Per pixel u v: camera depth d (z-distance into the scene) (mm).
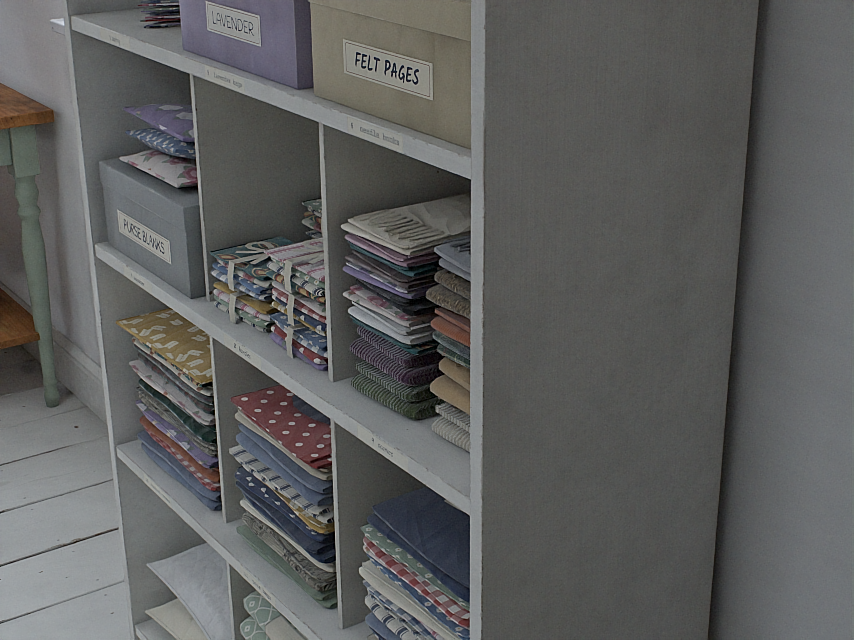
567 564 1400
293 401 1819
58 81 3051
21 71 3248
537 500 1345
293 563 1790
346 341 1572
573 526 1388
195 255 1814
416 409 1475
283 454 1771
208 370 1910
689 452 1459
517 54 1162
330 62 1389
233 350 1712
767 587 1514
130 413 2179
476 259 1218
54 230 3308
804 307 1378
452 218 1492
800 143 1336
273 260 1651
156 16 1822
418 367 1470
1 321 3327
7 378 3501
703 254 1375
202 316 1774
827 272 1344
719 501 1548
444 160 1231
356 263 1484
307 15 1439
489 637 1366
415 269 1422
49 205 3297
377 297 1491
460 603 1461
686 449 1455
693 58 1283
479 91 1159
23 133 3072
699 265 1377
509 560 1348
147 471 2098
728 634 1586
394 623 1591
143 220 1908
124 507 2226
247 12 1513
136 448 2170
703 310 1402
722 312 1420
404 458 1412
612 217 1286
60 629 2469
